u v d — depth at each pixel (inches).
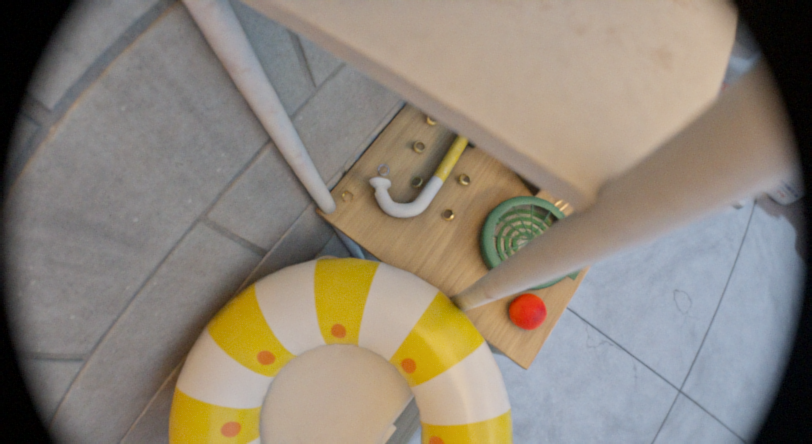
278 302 18.57
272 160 17.12
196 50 10.11
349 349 22.78
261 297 18.83
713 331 51.22
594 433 47.85
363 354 22.70
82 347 12.79
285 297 18.64
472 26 6.13
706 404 48.30
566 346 51.16
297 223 23.72
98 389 15.08
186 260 15.93
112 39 7.73
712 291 52.90
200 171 13.45
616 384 49.58
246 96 12.03
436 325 18.30
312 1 6.33
